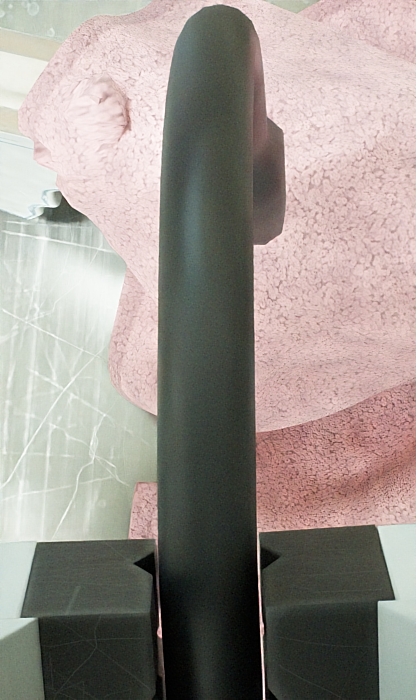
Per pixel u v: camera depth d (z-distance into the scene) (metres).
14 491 0.367
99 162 0.284
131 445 0.368
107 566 0.129
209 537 0.127
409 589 0.122
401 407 0.350
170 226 0.135
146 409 0.337
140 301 0.332
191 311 0.130
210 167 0.136
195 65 0.146
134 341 0.334
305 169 0.284
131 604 0.123
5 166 0.318
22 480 0.368
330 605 0.121
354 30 0.377
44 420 0.370
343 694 0.123
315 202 0.285
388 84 0.294
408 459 0.336
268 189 0.233
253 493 0.130
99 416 0.369
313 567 0.127
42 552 0.132
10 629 0.119
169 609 0.129
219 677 0.129
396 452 0.344
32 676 0.121
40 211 0.354
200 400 0.128
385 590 0.123
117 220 0.298
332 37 0.313
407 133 0.285
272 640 0.122
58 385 0.371
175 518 0.128
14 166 0.316
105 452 0.368
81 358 0.371
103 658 0.122
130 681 0.123
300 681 0.123
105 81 0.286
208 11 0.161
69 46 0.291
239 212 0.135
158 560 0.130
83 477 0.367
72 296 0.374
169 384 0.130
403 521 0.326
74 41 0.292
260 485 0.350
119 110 0.284
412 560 0.127
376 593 0.122
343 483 0.347
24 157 0.307
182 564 0.127
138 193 0.290
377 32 0.378
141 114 0.286
